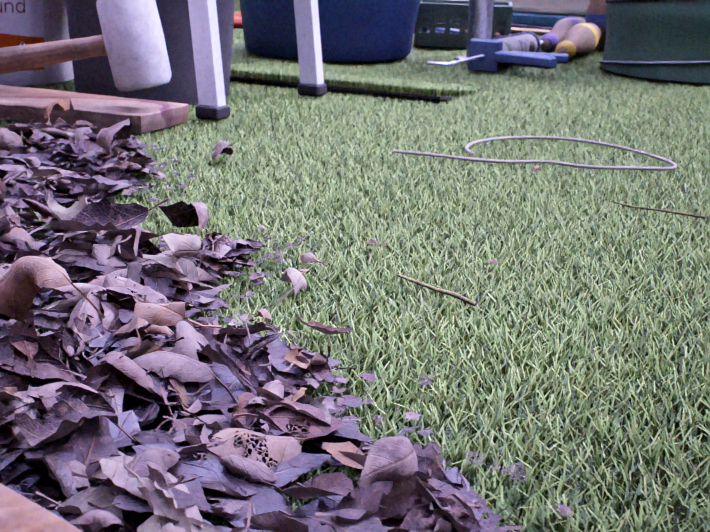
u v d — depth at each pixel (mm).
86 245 799
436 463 508
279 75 1793
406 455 476
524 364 703
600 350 746
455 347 748
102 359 584
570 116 1610
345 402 604
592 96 1819
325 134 1421
